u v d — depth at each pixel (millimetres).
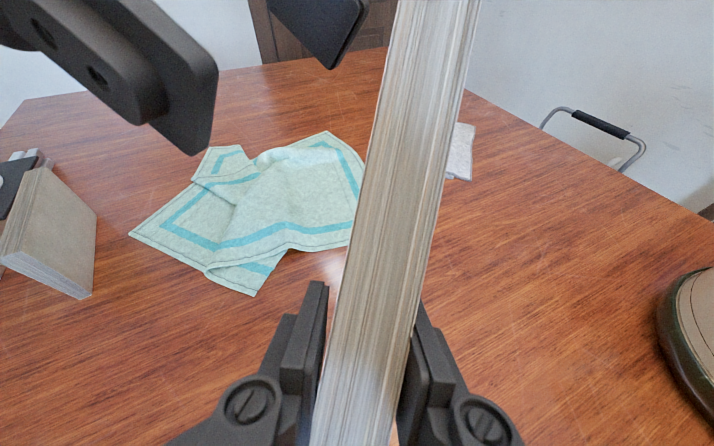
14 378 287
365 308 70
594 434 258
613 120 1016
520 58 1242
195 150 70
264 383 54
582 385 286
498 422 52
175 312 337
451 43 69
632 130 977
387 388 69
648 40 868
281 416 52
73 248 352
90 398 275
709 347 256
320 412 71
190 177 518
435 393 56
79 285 334
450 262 390
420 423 60
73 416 265
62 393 278
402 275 69
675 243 416
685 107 846
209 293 355
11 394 277
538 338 318
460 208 465
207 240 411
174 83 55
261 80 848
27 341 313
